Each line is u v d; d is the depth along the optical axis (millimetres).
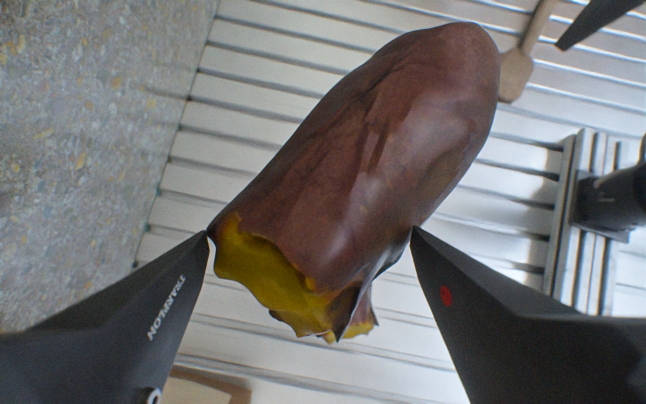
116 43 249
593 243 364
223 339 335
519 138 424
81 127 231
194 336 334
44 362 57
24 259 206
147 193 345
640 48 472
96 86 238
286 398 328
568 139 418
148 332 87
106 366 72
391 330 352
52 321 72
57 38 197
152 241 352
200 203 378
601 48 466
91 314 75
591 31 77
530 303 77
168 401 237
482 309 84
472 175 403
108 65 246
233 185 374
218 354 332
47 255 224
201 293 344
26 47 178
